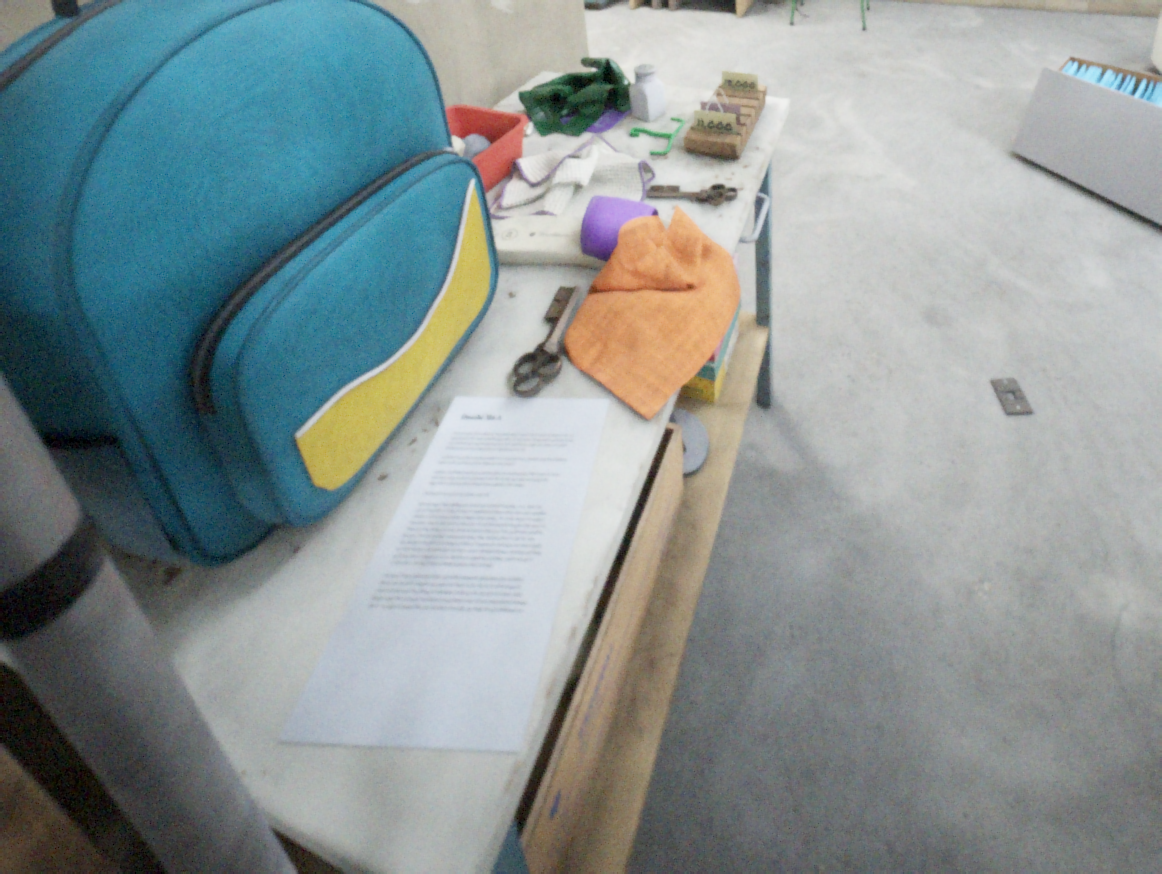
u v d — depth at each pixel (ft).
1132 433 3.952
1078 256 5.515
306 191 1.414
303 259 1.330
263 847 0.720
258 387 1.206
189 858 0.644
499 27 3.768
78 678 0.537
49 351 1.082
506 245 2.291
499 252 2.257
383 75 1.632
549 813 1.797
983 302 5.027
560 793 1.857
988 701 2.782
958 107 8.316
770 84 9.159
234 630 1.260
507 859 1.225
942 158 7.112
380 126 1.628
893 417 4.093
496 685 1.170
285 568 1.363
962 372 4.408
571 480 1.529
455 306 1.754
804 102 8.565
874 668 2.898
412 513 1.464
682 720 2.746
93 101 1.098
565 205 2.577
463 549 1.389
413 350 1.575
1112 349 4.565
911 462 3.809
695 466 3.055
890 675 2.873
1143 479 3.681
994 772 2.577
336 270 1.363
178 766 0.618
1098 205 6.211
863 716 2.745
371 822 1.014
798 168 6.982
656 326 1.944
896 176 6.784
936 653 2.944
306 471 1.318
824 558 3.330
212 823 0.656
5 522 0.481
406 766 1.073
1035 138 6.880
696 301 2.029
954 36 10.911
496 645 1.227
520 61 4.006
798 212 6.214
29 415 1.151
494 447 1.613
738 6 12.107
